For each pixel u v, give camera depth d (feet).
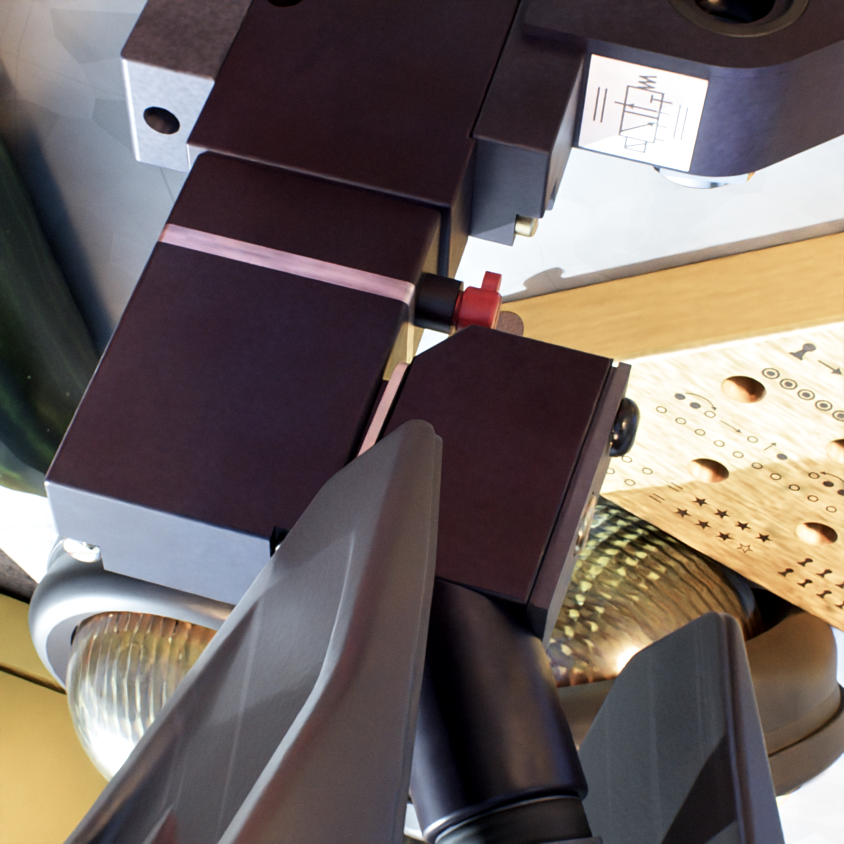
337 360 0.573
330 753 0.412
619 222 0.988
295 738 0.413
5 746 6.206
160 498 0.544
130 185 1.082
